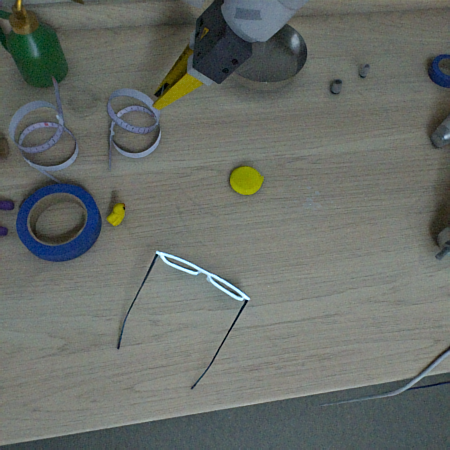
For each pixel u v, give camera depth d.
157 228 0.658
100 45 0.799
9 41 0.689
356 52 0.830
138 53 0.797
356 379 0.585
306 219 0.679
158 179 0.692
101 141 0.715
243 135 0.736
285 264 0.646
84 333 0.589
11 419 0.541
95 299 0.608
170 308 0.610
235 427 1.369
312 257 0.654
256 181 0.686
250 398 0.568
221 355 0.588
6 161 0.689
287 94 0.778
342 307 0.625
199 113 0.750
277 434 1.368
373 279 0.645
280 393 0.572
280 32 0.805
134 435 1.343
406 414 1.415
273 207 0.684
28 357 0.572
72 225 0.652
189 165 0.706
